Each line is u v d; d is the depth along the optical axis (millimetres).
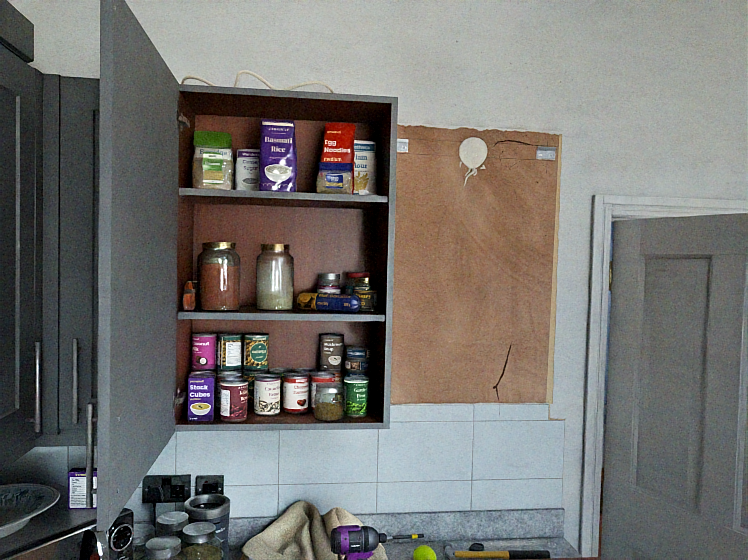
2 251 1369
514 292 2064
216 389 1803
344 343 1972
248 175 1838
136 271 1201
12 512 1514
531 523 2083
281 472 1979
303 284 1947
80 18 1851
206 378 1698
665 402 1921
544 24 2037
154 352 1373
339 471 2003
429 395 2041
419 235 2014
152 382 1359
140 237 1227
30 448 1582
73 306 1586
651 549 1959
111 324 1042
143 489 1917
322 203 1796
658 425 1942
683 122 2115
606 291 2091
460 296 2041
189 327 1860
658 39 2090
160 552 1557
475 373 2058
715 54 2119
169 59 1889
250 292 1927
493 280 2053
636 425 2019
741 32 2128
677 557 1878
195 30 1895
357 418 1768
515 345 2072
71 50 1851
